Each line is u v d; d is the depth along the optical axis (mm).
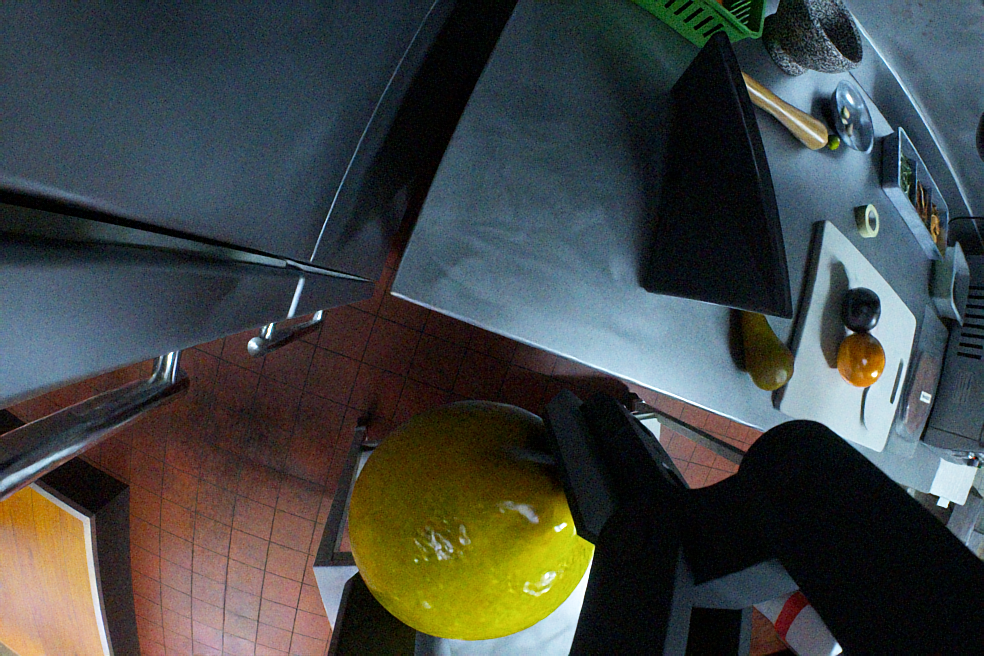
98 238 80
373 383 1212
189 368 1066
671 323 416
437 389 1259
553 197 370
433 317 1230
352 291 637
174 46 66
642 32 369
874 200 499
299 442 1178
